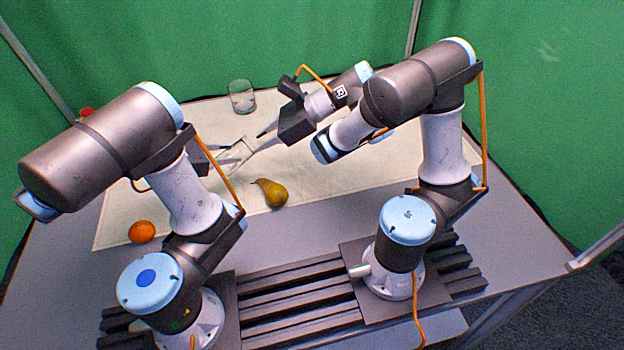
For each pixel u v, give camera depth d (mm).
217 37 1060
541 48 715
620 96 584
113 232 826
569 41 651
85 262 774
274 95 1198
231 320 625
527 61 758
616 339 1397
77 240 816
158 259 491
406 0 1131
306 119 675
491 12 843
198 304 548
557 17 665
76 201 339
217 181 926
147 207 875
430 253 707
